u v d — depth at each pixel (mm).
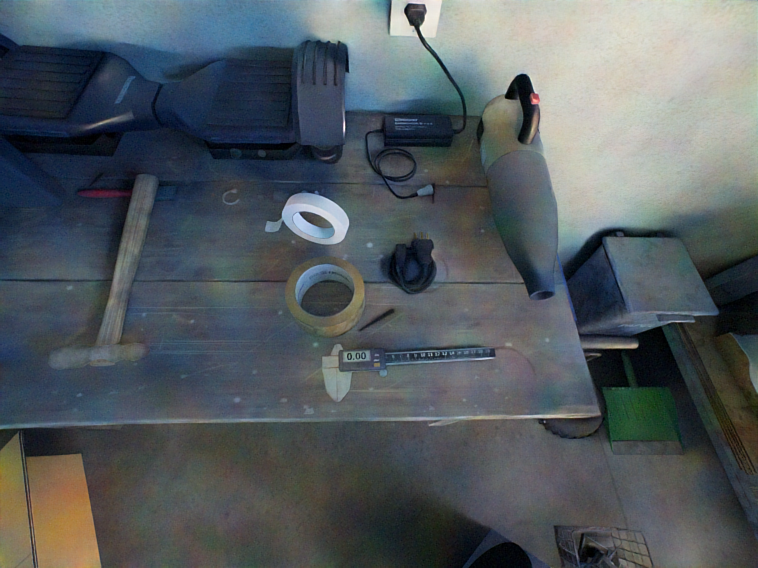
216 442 1116
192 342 466
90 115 499
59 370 441
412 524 1040
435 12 517
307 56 480
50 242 526
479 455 1136
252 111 510
